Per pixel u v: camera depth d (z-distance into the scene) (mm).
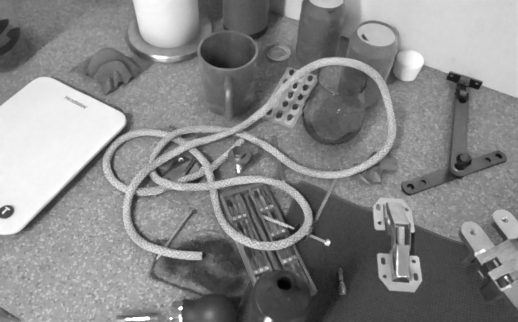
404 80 717
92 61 676
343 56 747
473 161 624
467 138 654
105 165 590
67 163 580
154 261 525
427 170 618
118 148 619
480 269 521
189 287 509
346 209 575
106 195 575
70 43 740
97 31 760
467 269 533
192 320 459
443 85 716
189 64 722
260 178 569
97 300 497
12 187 556
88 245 534
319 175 594
